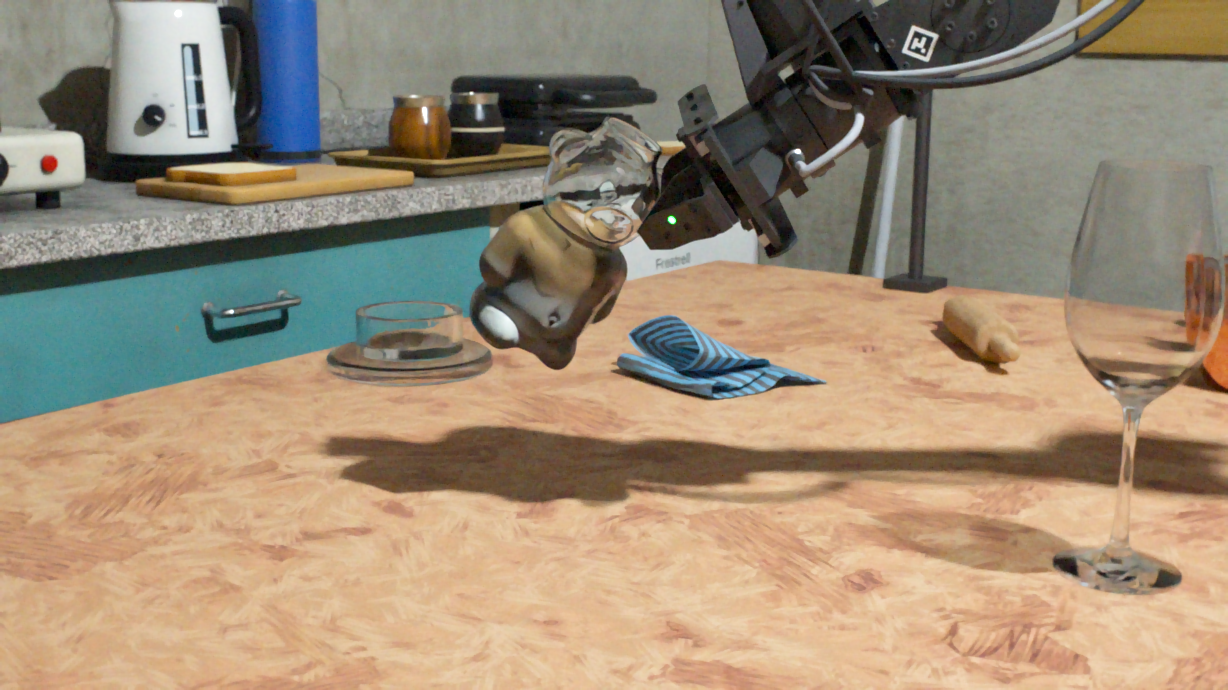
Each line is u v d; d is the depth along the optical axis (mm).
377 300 1563
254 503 867
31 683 617
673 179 801
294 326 1471
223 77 1647
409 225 1587
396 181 1553
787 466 953
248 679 625
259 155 1894
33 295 1225
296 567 761
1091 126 2448
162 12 1583
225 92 1650
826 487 908
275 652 653
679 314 1494
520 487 904
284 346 1464
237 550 786
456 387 1167
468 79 2084
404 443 1001
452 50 2314
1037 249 2546
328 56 2104
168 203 1391
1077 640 672
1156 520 846
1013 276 2583
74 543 793
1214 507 870
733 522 840
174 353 1354
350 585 736
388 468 942
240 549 787
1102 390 1173
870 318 1481
